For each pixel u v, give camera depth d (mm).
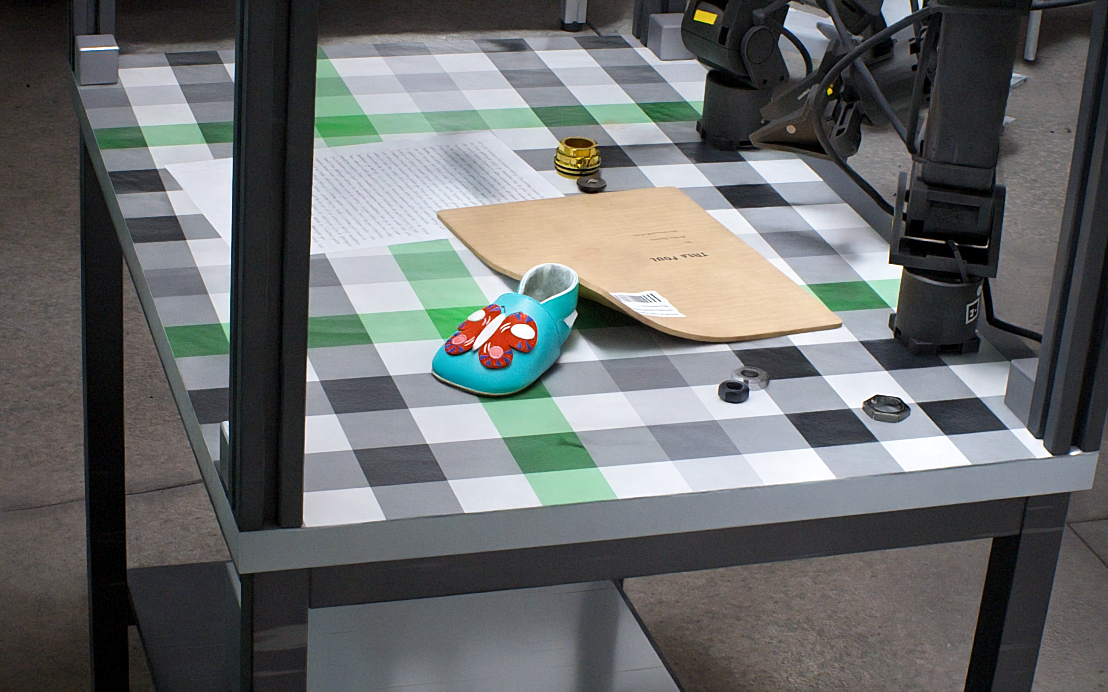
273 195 1387
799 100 1936
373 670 2125
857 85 1859
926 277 1737
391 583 1529
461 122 2133
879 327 1795
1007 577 1679
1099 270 1563
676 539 1575
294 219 1388
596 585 2278
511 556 1545
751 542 1593
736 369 1697
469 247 1877
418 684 2109
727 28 2051
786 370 1719
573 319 1718
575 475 1561
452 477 1549
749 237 1935
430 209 1948
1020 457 1618
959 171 1693
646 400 1663
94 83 2170
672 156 2088
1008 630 1694
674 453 1596
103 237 2276
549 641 2185
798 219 1976
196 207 1926
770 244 1925
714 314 1787
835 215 1990
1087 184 1546
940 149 1679
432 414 1626
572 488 1545
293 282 1405
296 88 1352
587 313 1786
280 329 1426
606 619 2224
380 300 1786
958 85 1627
